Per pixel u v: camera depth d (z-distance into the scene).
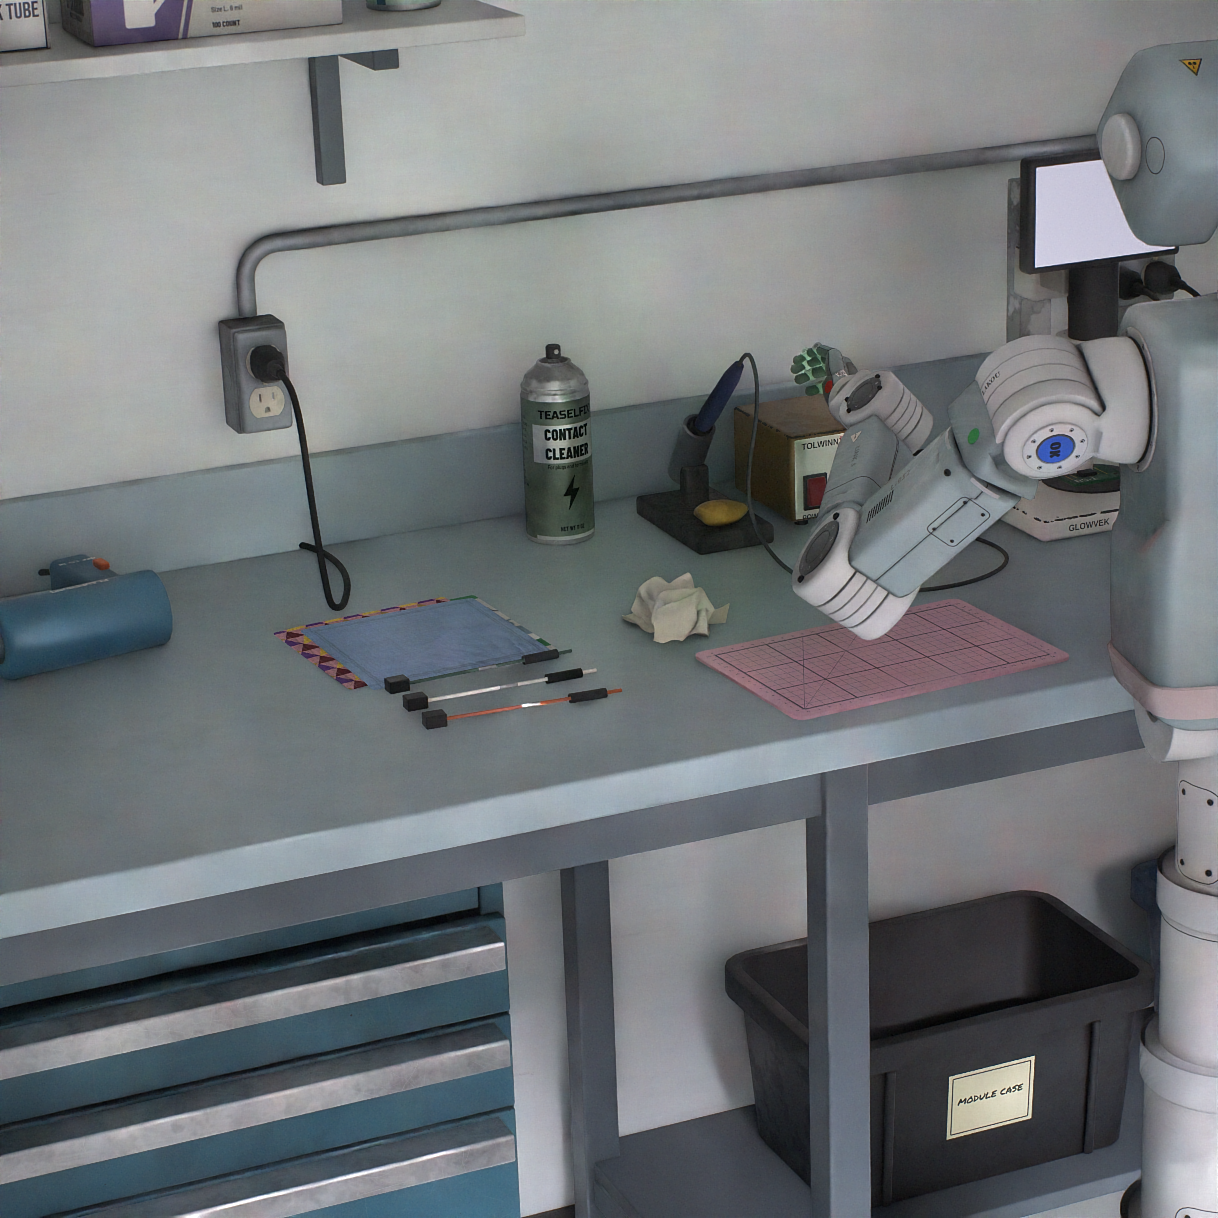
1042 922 3.307
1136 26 3.135
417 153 2.862
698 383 3.054
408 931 2.406
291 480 2.885
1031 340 2.206
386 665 2.589
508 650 2.613
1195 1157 2.355
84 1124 2.312
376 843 2.284
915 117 3.063
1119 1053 3.141
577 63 2.900
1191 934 2.310
